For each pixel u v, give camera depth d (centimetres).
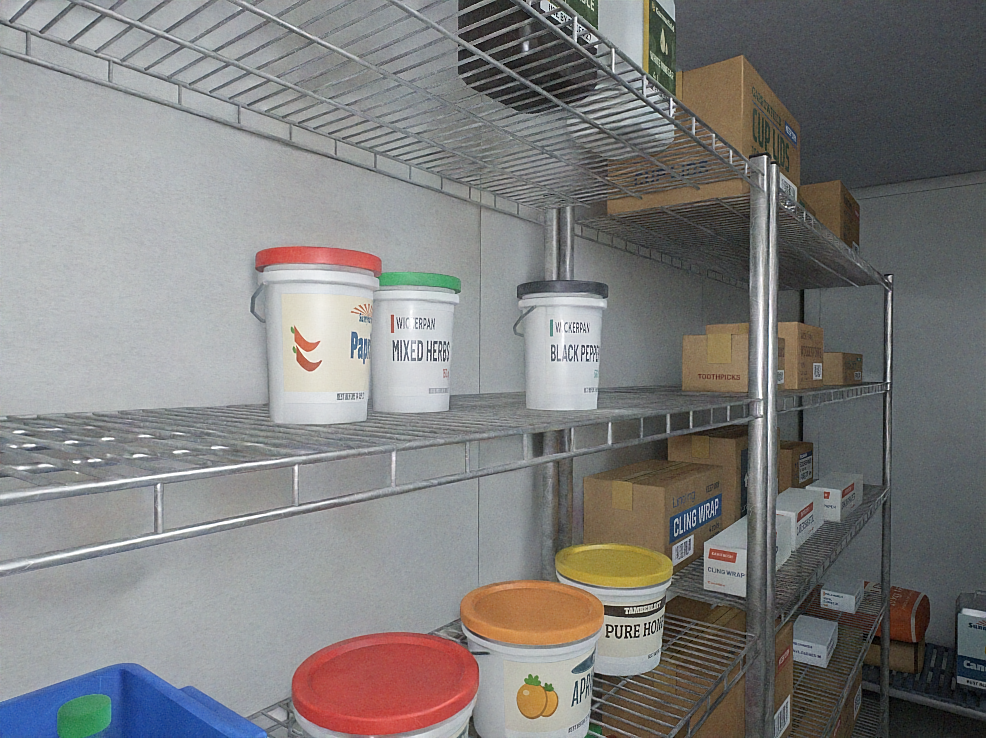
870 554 310.6
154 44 75.8
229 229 83.5
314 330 54.7
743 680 126.6
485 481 126.2
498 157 100.8
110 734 58.3
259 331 87.1
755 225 109.7
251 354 86.2
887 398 248.1
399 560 108.0
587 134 91.2
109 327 72.2
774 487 114.2
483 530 125.8
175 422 56.7
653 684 134.6
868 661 268.6
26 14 65.7
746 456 179.5
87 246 70.4
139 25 60.8
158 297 76.5
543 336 75.4
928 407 296.3
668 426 77.5
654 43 89.3
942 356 293.1
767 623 114.0
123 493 73.5
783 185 147.4
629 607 93.2
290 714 91.4
